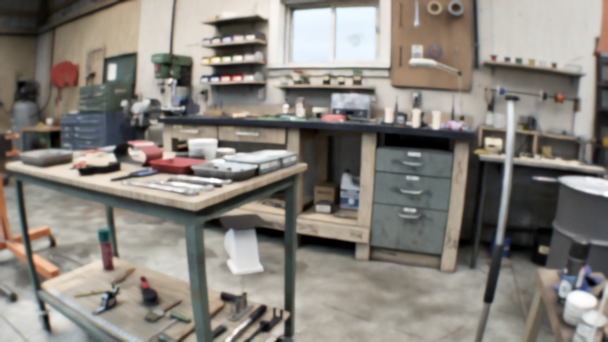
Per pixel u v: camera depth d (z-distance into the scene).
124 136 3.859
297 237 2.675
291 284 1.348
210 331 0.882
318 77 3.109
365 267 2.382
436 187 2.234
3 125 4.499
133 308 1.286
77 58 4.360
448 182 2.200
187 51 3.584
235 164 1.084
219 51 3.437
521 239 2.662
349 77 3.008
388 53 2.835
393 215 2.369
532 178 2.083
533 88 2.449
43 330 1.340
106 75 4.107
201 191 0.860
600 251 1.285
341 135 2.974
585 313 0.673
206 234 2.892
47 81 4.770
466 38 2.567
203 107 3.606
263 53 3.218
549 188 2.514
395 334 1.613
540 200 2.558
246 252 2.260
